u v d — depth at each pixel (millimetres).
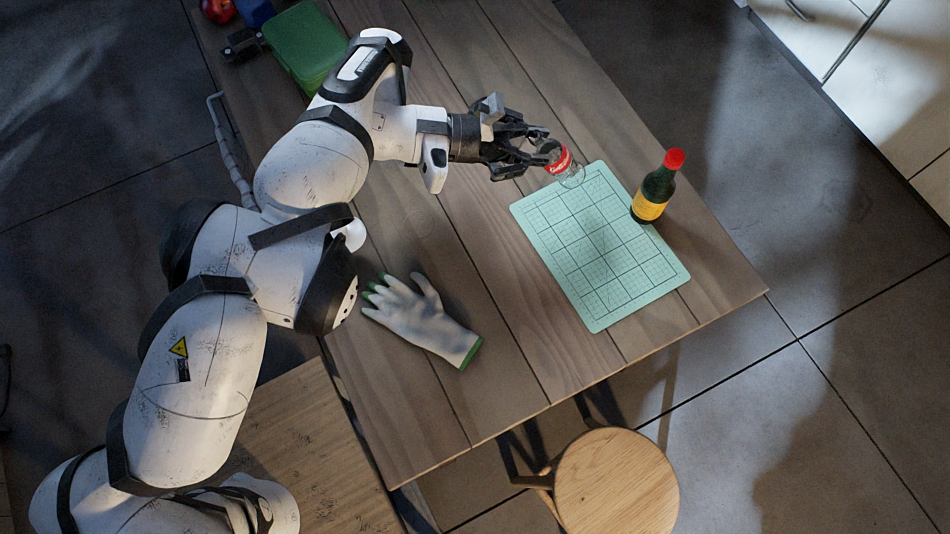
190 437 537
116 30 2313
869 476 1580
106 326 1825
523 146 1157
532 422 1668
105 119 2142
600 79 1215
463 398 969
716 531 1542
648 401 1680
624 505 1166
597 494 1175
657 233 1071
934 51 1559
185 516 597
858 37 1769
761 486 1581
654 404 1676
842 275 1808
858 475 1582
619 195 1104
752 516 1553
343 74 739
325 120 688
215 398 536
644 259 1051
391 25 1293
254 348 555
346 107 709
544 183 1123
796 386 1681
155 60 2244
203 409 533
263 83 1242
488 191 1120
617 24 2233
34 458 1675
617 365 982
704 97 2087
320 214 617
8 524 1512
